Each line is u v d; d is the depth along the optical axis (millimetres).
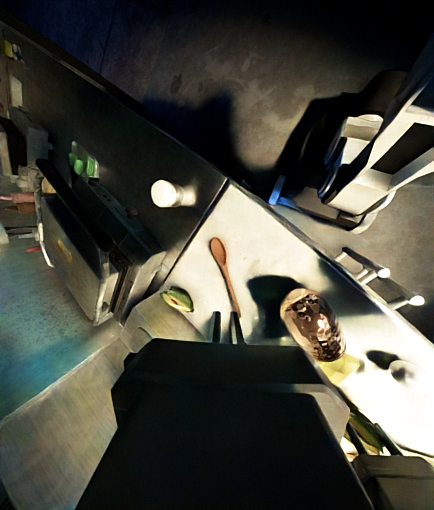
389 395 246
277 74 837
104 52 1387
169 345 77
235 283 342
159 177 379
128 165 420
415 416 233
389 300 870
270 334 334
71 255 345
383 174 338
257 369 63
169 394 54
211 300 389
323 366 278
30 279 484
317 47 720
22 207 570
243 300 344
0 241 491
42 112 598
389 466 174
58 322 449
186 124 1194
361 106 518
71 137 530
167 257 440
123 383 61
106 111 408
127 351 497
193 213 359
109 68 1410
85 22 1398
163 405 50
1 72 670
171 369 63
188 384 58
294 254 268
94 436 310
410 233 751
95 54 1448
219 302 378
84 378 377
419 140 247
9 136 512
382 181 336
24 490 212
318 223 958
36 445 254
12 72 662
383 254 833
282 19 747
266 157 998
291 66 795
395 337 223
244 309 349
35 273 506
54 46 739
